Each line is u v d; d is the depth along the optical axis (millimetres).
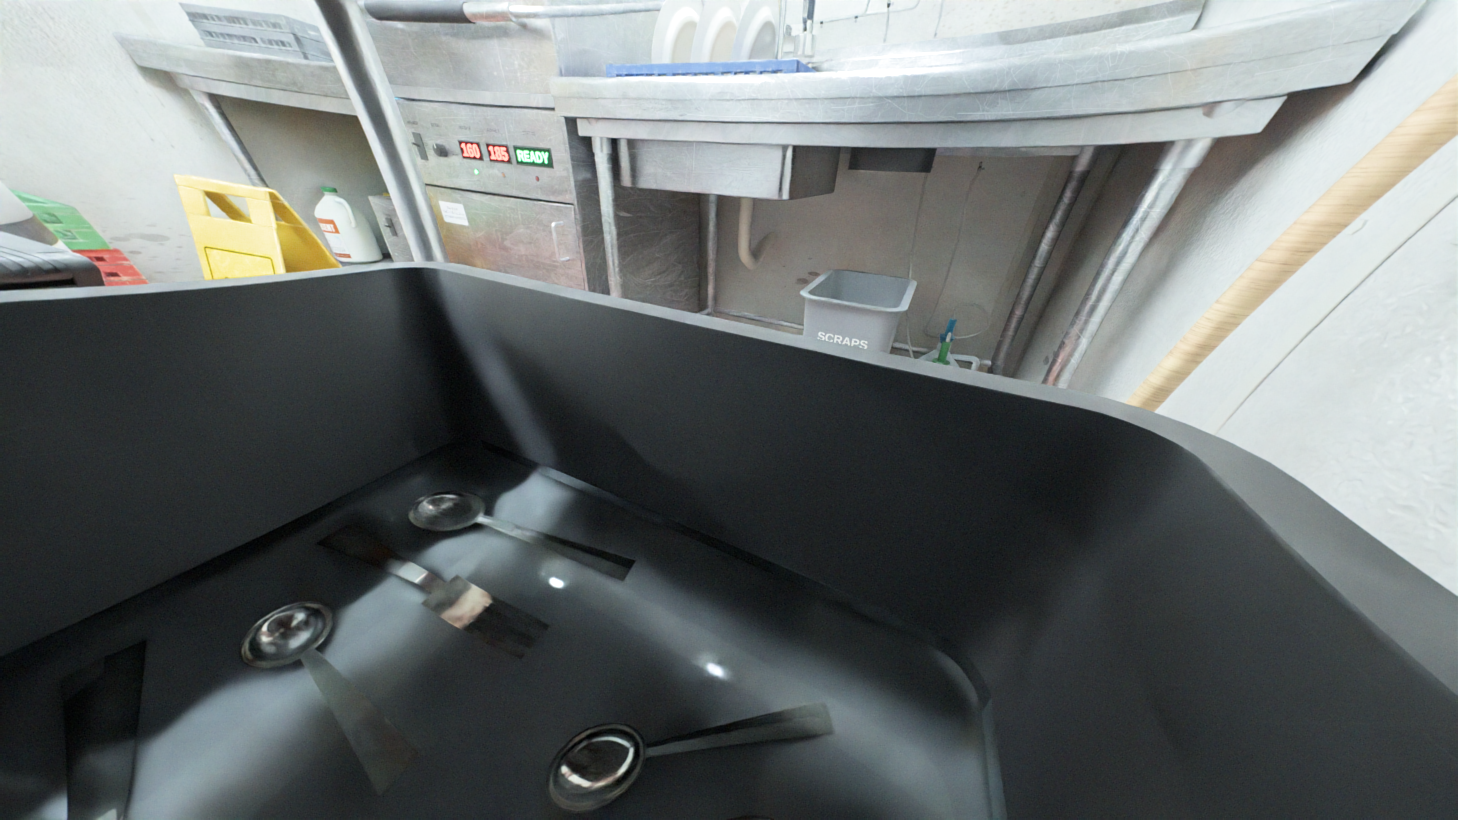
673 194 1539
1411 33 549
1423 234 443
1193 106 636
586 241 1217
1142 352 763
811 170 1096
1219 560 140
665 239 1562
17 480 238
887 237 1509
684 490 308
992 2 1179
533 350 330
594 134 1046
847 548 263
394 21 1092
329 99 1400
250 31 1581
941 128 750
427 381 371
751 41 1046
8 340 231
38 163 1564
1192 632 139
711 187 1068
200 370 270
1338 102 588
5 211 466
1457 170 442
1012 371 1520
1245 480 150
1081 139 687
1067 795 165
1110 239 1054
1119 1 1102
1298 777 111
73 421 245
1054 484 201
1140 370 752
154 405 261
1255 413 518
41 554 247
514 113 1117
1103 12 1116
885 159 848
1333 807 105
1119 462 183
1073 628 187
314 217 2032
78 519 251
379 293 334
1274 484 149
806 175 1070
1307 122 616
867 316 989
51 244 491
